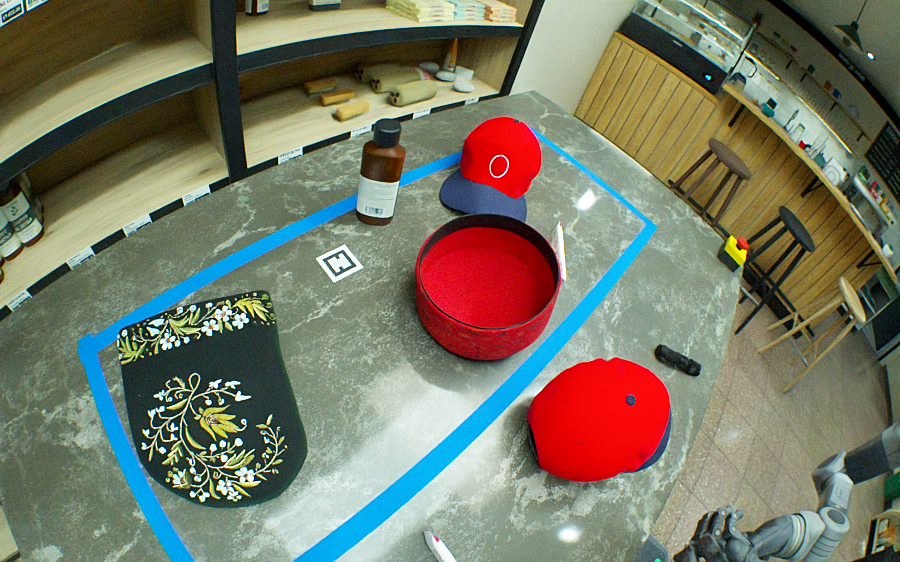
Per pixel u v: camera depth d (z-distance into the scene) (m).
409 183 0.713
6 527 0.409
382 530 0.362
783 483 1.271
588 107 2.598
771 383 1.686
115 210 0.579
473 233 0.578
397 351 0.504
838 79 1.944
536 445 0.417
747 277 2.217
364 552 0.342
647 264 0.745
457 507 0.396
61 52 0.397
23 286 0.421
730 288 0.789
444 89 1.123
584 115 2.658
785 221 1.406
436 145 0.813
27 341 0.337
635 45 2.077
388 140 0.497
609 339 0.597
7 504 0.191
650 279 0.718
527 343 0.484
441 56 1.298
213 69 0.507
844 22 1.118
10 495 0.203
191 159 0.706
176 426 0.347
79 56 0.442
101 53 0.483
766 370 1.740
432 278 0.580
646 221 0.846
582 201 0.818
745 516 1.144
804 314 1.894
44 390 0.314
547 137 0.967
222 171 0.703
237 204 0.590
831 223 1.521
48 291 0.394
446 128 0.869
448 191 0.704
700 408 0.551
